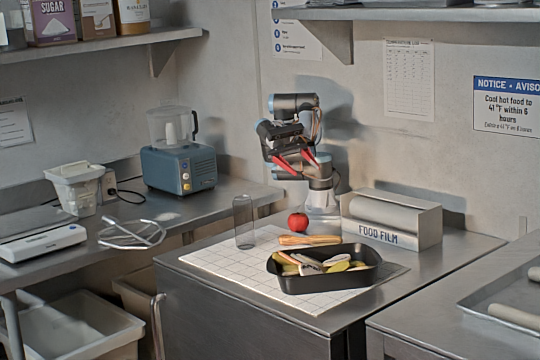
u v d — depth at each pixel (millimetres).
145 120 3498
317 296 2070
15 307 2460
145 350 3290
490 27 2271
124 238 2683
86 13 2976
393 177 2702
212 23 3276
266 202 3076
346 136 2829
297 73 2949
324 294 2079
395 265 2239
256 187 3183
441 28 2402
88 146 3322
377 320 1778
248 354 2159
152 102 3507
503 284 1902
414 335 1696
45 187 3185
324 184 2701
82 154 3309
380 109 2673
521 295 1851
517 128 2280
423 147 2568
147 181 3229
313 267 2135
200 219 2860
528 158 2278
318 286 2076
